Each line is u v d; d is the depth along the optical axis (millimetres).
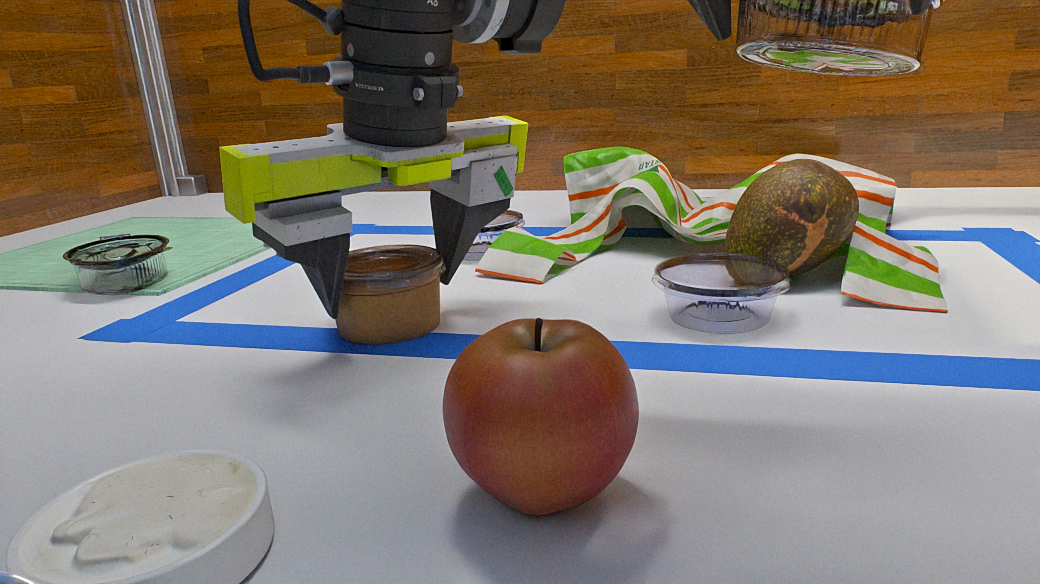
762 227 451
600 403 217
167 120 983
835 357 358
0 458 306
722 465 270
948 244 548
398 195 912
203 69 966
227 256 627
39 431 329
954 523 230
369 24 334
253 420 328
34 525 224
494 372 220
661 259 552
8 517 263
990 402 306
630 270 528
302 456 294
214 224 774
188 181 997
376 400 341
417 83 342
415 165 362
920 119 750
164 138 983
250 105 963
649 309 443
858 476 258
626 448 228
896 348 365
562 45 826
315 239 351
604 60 819
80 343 441
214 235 717
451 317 449
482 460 220
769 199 451
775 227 447
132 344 434
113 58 928
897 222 625
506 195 436
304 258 355
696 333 400
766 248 451
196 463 256
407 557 229
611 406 219
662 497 253
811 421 298
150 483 242
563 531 237
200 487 238
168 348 424
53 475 290
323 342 419
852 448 277
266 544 232
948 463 263
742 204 468
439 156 374
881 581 207
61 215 862
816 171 452
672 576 214
